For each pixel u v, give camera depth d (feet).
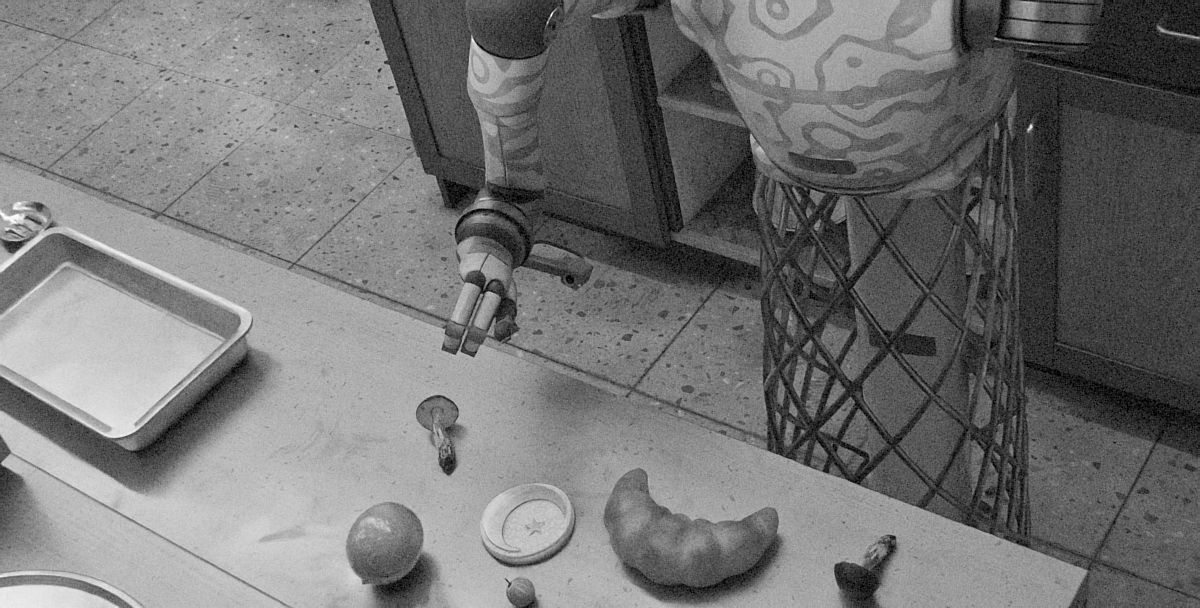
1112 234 6.802
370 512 3.877
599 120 8.360
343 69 11.388
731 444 4.077
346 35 11.736
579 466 4.116
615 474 4.073
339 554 4.041
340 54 11.551
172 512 4.260
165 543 3.365
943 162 4.591
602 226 8.949
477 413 4.329
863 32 4.016
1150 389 7.259
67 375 4.750
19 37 12.726
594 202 8.857
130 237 5.241
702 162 8.723
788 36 4.084
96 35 12.489
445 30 8.619
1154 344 7.084
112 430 4.352
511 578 3.883
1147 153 6.402
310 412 4.453
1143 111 6.251
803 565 3.751
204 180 10.672
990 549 3.684
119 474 4.407
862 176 4.480
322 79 11.341
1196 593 6.883
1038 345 7.509
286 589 3.986
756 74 4.236
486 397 4.368
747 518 3.771
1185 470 7.390
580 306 9.029
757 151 4.812
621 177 8.578
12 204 5.459
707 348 8.590
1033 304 7.346
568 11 3.891
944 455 6.054
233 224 10.235
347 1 12.113
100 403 4.627
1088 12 3.892
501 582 3.879
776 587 3.718
